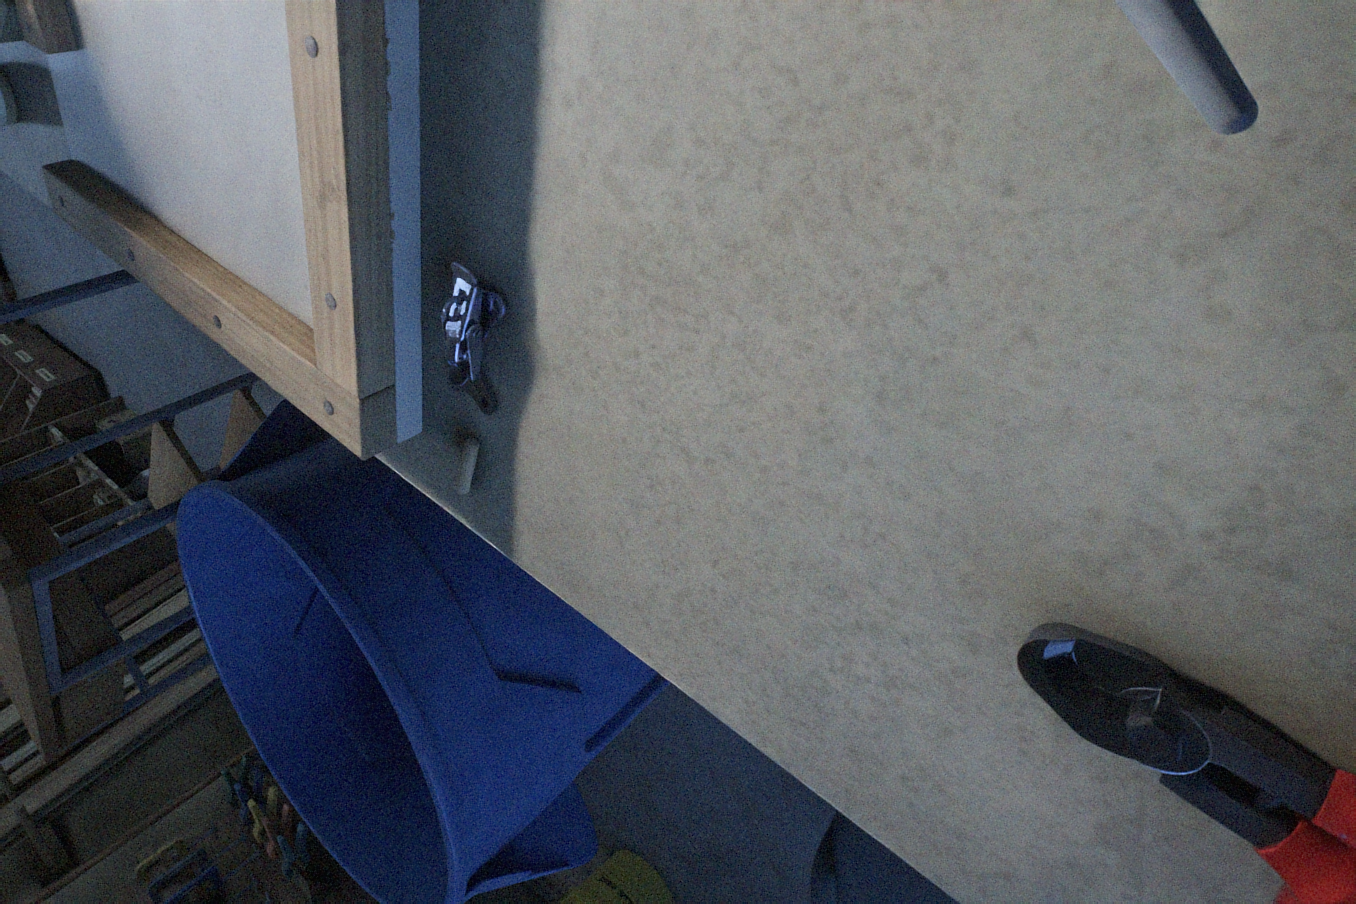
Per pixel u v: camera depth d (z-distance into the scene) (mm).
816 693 354
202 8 472
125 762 2628
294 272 507
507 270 397
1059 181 226
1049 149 225
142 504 2482
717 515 358
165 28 511
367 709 1443
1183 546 236
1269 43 188
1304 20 183
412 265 439
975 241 246
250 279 552
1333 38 181
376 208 407
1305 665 225
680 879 2092
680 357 341
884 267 268
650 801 2062
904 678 320
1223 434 220
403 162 406
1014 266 241
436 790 903
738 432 334
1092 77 213
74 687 1806
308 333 509
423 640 941
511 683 988
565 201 355
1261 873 252
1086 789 283
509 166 371
